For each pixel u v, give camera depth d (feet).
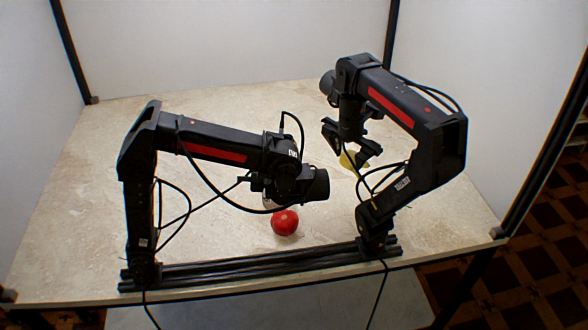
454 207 3.277
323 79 2.554
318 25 4.751
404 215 3.218
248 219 3.206
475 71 3.246
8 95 2.972
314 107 4.641
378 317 4.525
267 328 4.438
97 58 4.493
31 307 2.529
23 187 3.118
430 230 3.076
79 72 4.467
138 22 4.304
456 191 3.440
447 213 3.222
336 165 3.761
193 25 4.468
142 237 2.243
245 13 4.486
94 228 3.106
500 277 5.703
